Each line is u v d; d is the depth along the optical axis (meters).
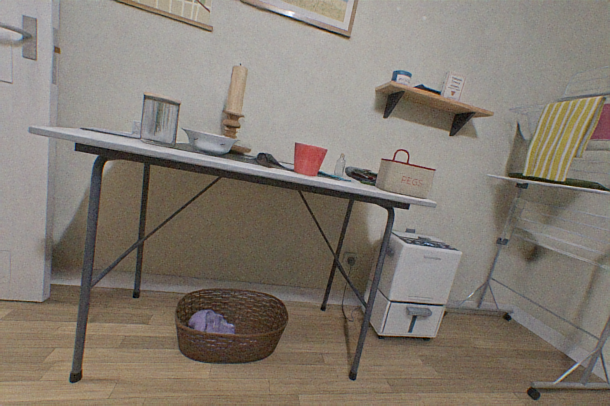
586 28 1.635
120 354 1.010
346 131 1.465
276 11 1.253
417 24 1.420
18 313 1.103
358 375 1.152
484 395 1.197
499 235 1.845
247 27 1.259
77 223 1.288
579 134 1.194
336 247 1.604
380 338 1.423
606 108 1.215
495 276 1.918
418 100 1.450
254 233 1.481
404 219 1.660
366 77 1.425
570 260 1.733
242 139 1.362
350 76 1.406
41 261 1.141
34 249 1.127
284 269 1.565
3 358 0.911
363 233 1.622
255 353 1.088
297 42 1.318
